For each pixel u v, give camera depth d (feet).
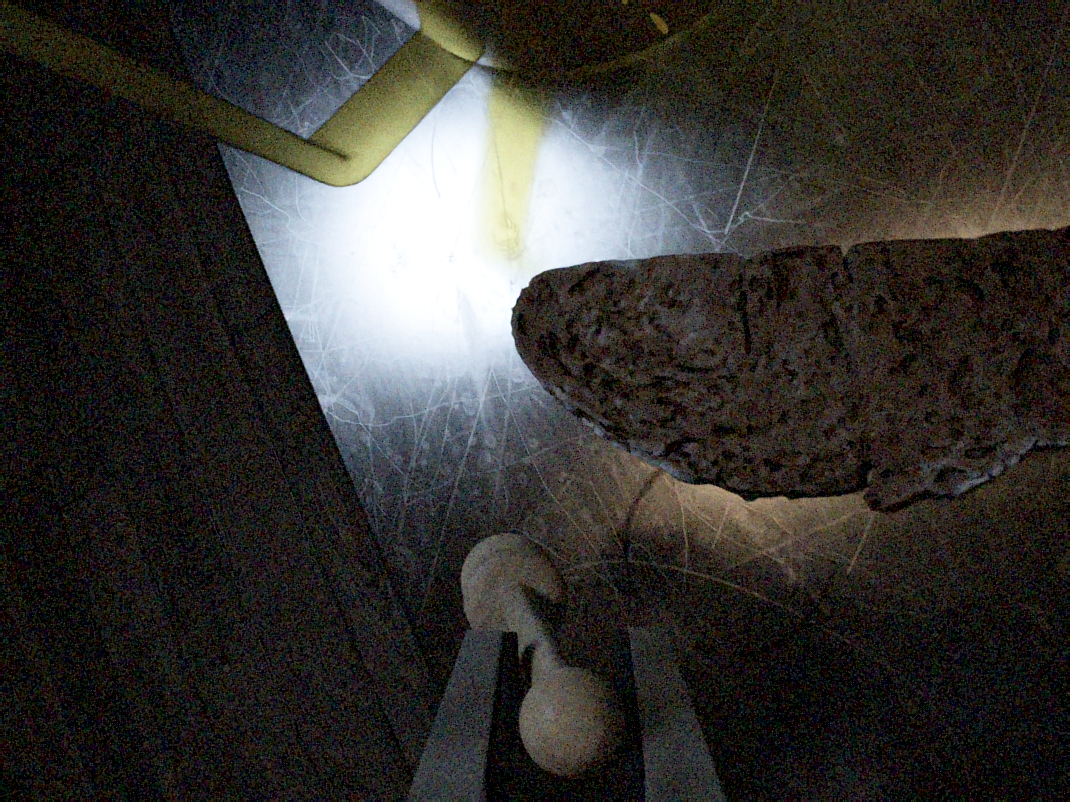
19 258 4.828
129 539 4.449
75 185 4.710
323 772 4.021
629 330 0.900
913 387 0.799
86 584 4.537
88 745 4.501
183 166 4.455
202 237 4.387
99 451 4.547
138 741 4.386
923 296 0.803
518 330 0.915
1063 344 0.757
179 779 4.291
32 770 4.638
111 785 4.440
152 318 4.467
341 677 4.010
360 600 3.995
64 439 4.636
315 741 4.041
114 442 4.514
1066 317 0.757
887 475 0.807
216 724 4.227
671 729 0.359
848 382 0.818
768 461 0.849
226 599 4.235
